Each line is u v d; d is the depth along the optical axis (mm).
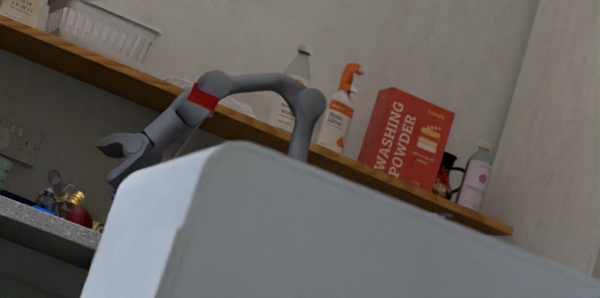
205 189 1432
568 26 3748
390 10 3854
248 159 1441
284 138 3478
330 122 3576
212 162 1435
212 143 3720
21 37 3378
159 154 3187
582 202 3415
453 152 3891
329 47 3807
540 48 3852
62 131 3624
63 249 3237
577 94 3597
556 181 3558
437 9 3890
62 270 3564
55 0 3482
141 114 3675
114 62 3378
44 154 3612
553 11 3849
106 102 3654
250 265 1436
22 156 3561
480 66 3918
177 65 3702
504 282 1481
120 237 1666
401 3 3863
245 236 1437
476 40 3917
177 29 3704
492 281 1479
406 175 3618
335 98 3586
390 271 1460
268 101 3760
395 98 3621
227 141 3730
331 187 1454
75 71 3544
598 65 3546
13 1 3371
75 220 3212
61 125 3624
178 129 3159
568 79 3662
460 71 3902
